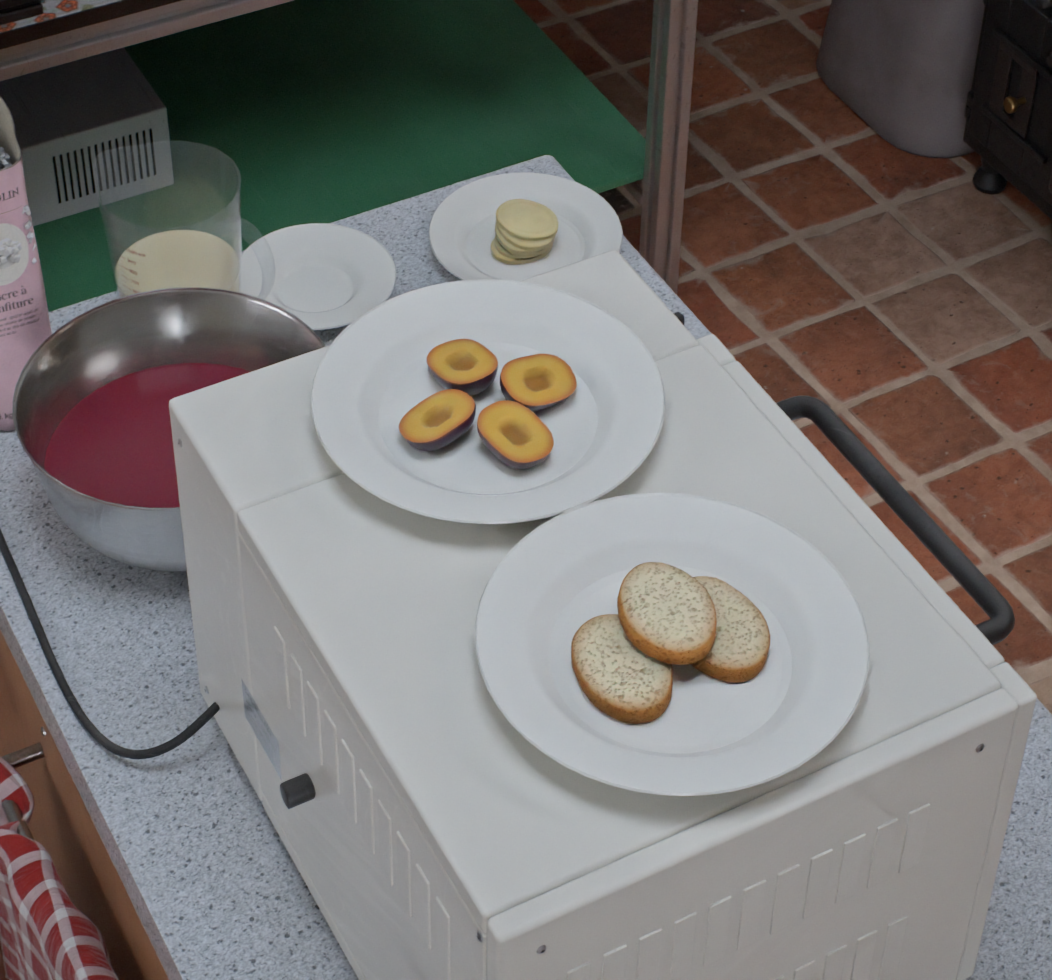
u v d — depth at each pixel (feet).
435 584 4.345
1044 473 10.382
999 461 10.428
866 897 4.287
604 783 4.004
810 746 3.979
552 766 4.029
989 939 4.875
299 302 6.359
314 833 4.684
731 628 4.192
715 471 4.582
